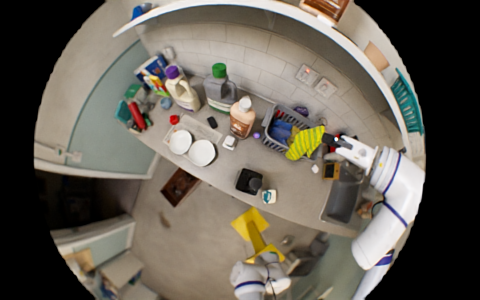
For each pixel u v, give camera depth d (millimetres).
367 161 116
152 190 1382
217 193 1392
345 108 338
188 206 1353
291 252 1169
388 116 132
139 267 938
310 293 512
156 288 925
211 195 1386
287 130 557
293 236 1251
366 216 400
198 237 1267
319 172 552
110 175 696
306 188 536
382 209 61
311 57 258
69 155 232
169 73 344
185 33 347
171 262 1147
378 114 192
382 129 209
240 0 80
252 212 1332
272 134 561
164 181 1411
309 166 560
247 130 469
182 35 362
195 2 91
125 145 815
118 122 620
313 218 499
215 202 1369
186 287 1020
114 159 722
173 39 394
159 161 1464
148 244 1195
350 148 161
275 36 255
